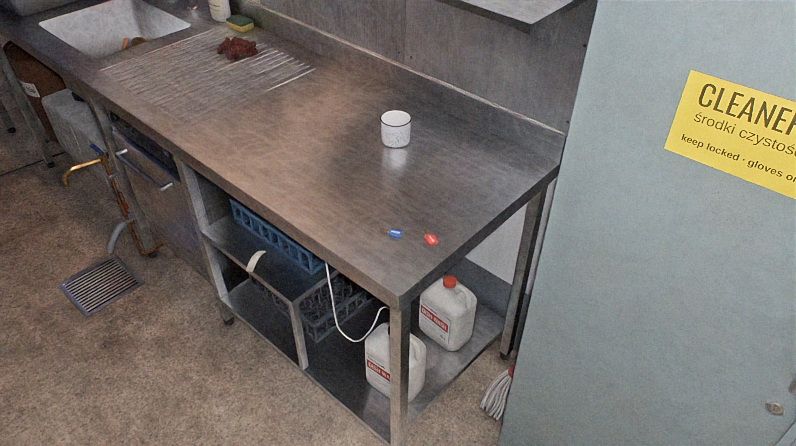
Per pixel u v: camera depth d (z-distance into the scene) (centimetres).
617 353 120.3
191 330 237.6
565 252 116.2
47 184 306.9
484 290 226.1
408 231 148.6
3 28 236.9
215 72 209.7
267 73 208.9
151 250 263.8
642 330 112.7
